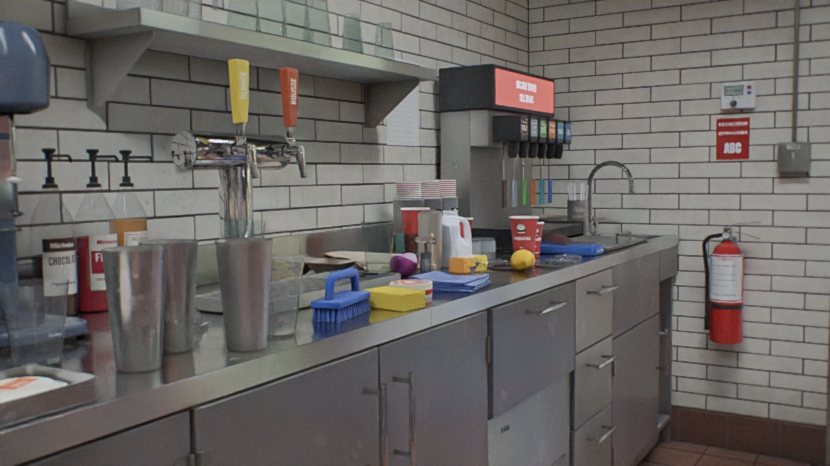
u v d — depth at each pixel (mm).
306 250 2332
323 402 1321
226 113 2074
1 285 1353
